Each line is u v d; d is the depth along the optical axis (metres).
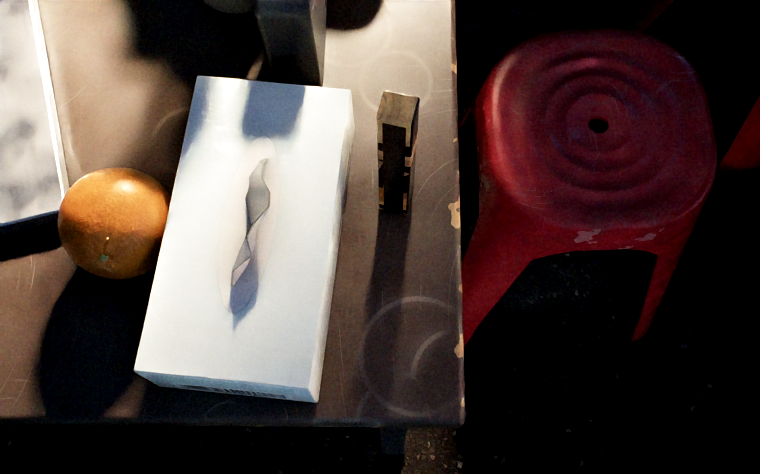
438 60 0.665
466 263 1.122
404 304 0.592
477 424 1.281
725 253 1.377
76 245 0.542
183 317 0.527
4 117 0.631
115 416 0.567
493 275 1.080
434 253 0.606
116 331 0.588
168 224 0.550
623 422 1.280
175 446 1.276
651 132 0.963
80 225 0.537
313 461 1.265
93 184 0.545
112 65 0.667
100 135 0.644
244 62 0.667
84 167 0.634
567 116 0.971
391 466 1.261
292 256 0.541
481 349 1.324
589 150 0.955
